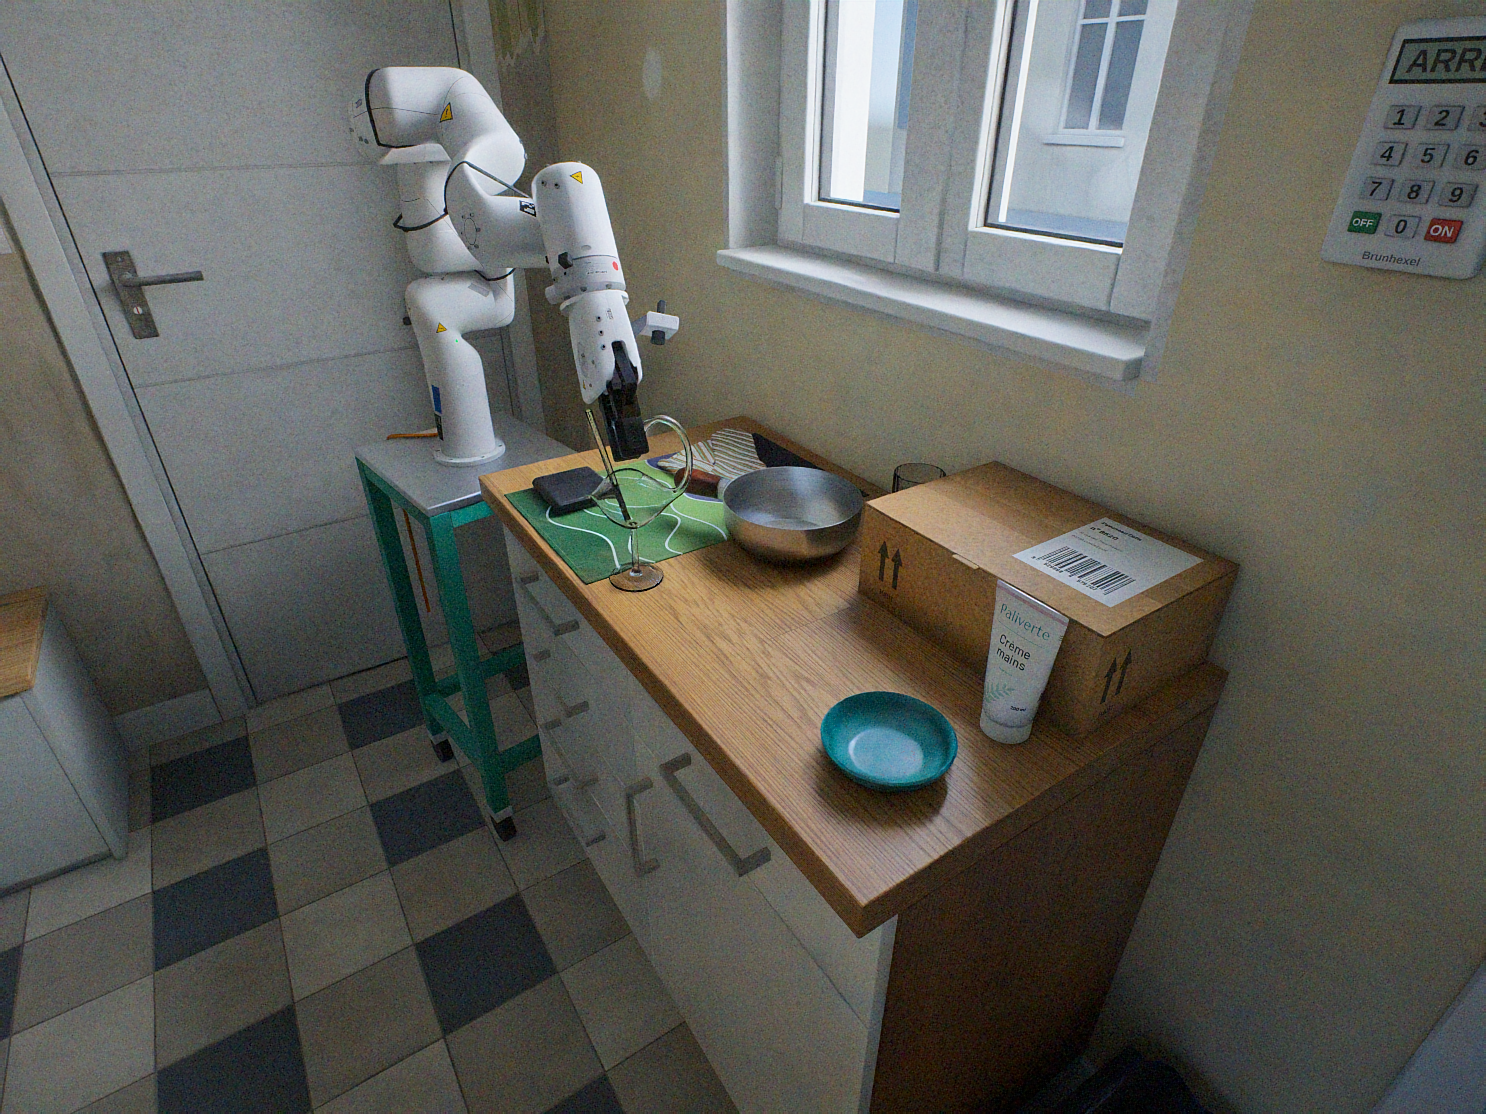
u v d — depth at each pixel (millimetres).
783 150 1330
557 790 1378
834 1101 798
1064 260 957
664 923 1149
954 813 661
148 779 1819
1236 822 882
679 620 904
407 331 1862
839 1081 773
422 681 1740
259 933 1485
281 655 2014
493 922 1505
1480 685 660
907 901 623
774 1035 891
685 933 1074
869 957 650
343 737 1939
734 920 897
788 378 1360
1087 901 879
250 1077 1267
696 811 800
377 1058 1292
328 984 1400
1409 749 718
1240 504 783
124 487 1673
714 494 1063
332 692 2087
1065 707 734
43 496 1610
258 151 1573
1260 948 901
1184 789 907
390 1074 1271
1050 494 915
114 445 1631
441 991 1389
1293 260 688
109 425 1613
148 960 1438
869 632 884
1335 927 821
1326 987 847
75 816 1545
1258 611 797
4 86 1349
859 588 953
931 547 827
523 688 2100
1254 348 733
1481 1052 726
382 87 942
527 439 1529
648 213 1607
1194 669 828
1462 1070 745
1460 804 696
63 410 1571
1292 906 854
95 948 1458
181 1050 1303
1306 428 715
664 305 893
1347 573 720
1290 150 668
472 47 1689
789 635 879
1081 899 865
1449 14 566
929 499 904
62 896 1553
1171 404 813
